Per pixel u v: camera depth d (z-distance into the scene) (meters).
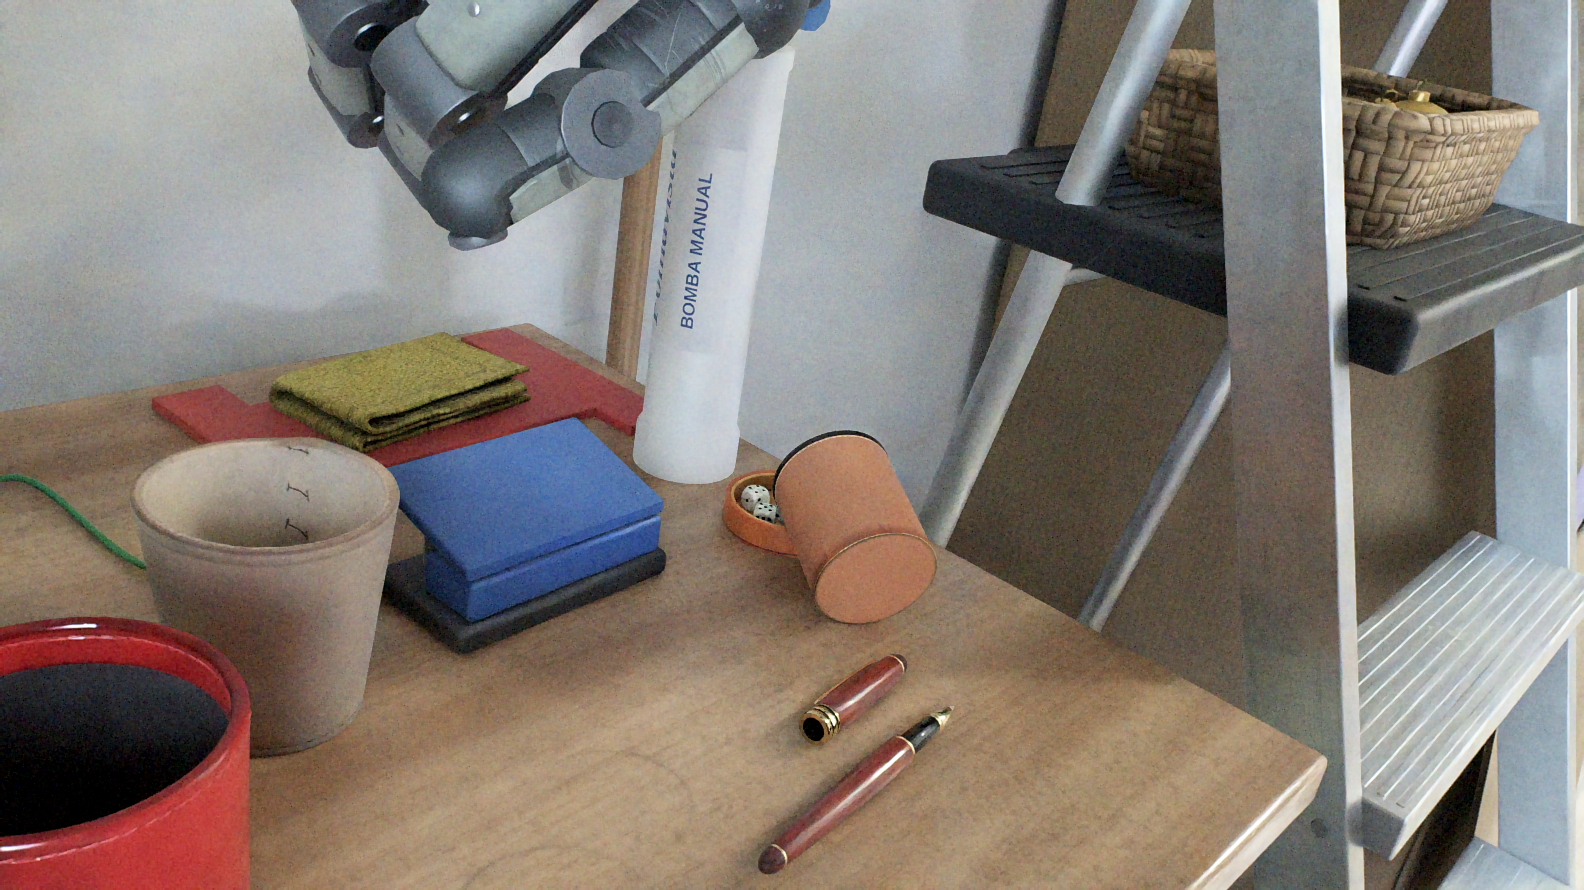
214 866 0.282
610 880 0.394
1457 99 0.772
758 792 0.442
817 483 0.545
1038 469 1.272
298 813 0.400
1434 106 0.734
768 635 0.533
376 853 0.389
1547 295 0.714
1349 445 0.561
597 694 0.478
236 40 0.654
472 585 0.479
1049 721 0.507
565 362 0.757
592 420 0.702
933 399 1.289
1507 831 0.931
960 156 1.162
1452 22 0.945
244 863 0.299
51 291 0.635
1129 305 1.169
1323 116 0.525
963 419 0.714
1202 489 1.156
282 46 0.672
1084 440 1.230
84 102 0.613
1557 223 0.801
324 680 0.416
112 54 0.614
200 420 0.619
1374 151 0.619
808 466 0.553
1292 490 0.566
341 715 0.432
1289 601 0.577
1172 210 0.654
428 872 0.386
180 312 0.687
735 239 0.603
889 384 1.220
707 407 0.636
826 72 0.988
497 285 0.835
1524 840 0.924
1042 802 0.460
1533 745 0.907
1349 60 0.999
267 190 0.696
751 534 0.595
